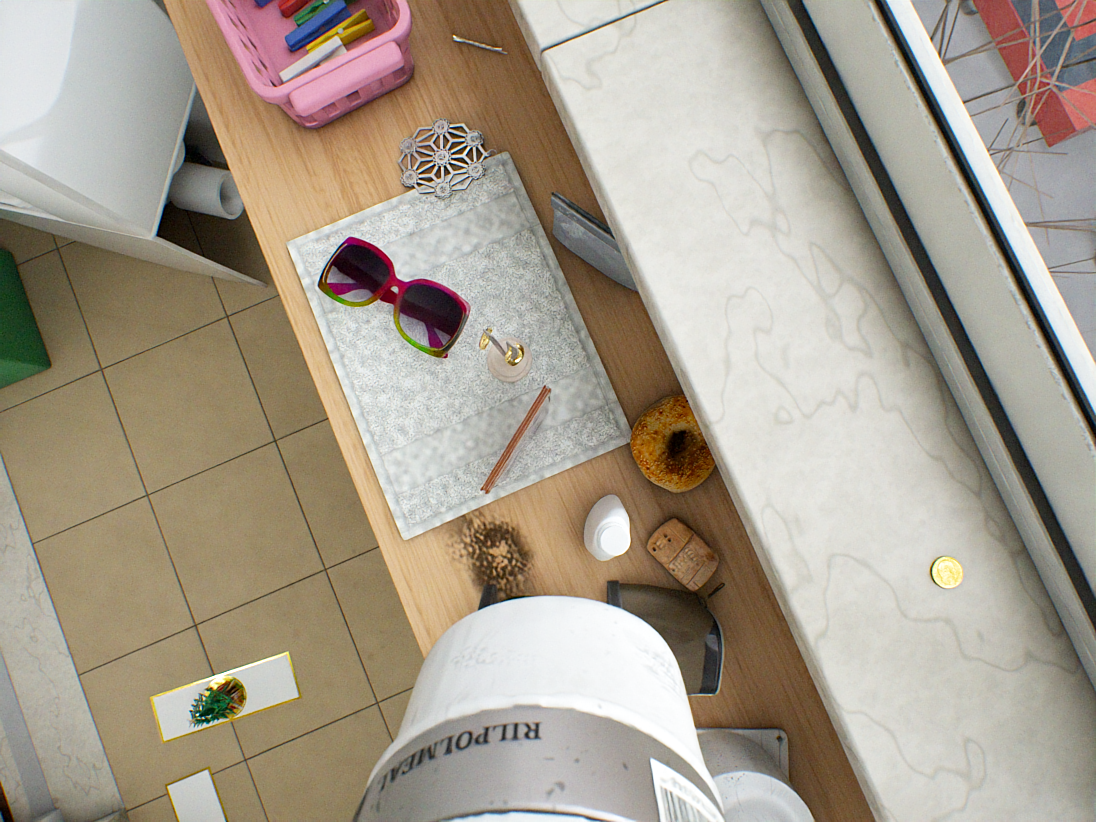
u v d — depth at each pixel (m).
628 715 0.108
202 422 1.370
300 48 0.589
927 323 0.403
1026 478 0.392
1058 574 0.381
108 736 1.316
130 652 1.332
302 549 1.345
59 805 1.301
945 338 0.392
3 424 1.374
